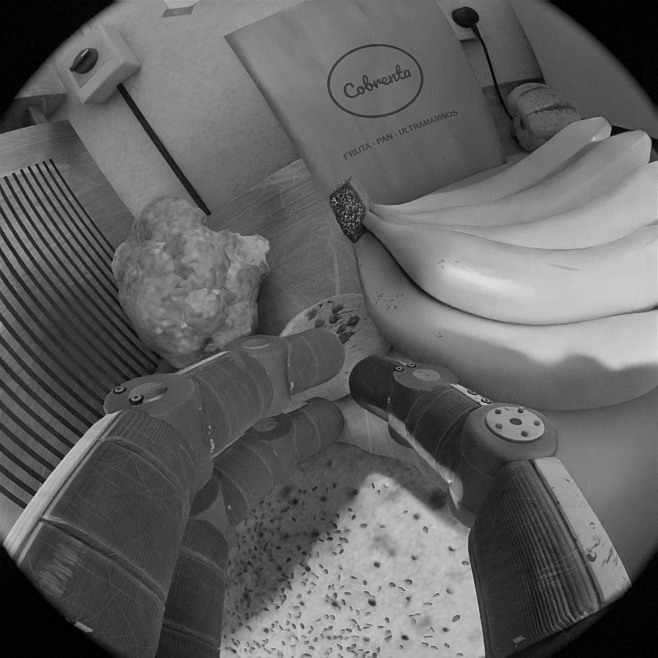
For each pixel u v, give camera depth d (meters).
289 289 0.293
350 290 0.239
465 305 0.116
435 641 0.057
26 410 0.153
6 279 0.161
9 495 0.100
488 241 0.109
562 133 0.134
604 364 0.069
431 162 0.284
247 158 0.433
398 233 0.137
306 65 0.214
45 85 0.191
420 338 0.126
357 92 0.235
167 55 0.288
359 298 0.198
